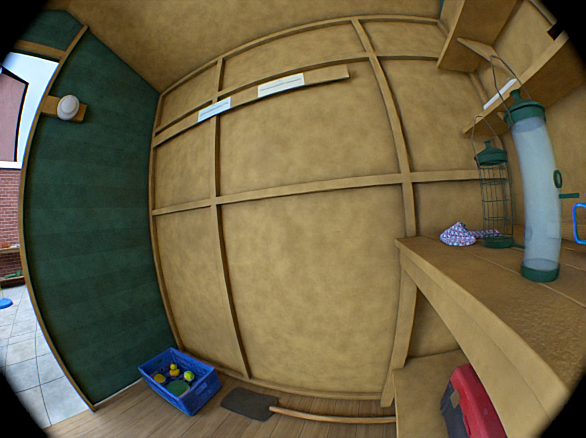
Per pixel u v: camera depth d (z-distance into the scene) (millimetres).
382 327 626
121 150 776
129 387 514
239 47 759
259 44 744
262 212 765
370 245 640
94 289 564
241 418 534
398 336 524
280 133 731
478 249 270
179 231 934
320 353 708
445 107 512
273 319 771
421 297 578
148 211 988
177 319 1004
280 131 730
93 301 539
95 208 633
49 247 349
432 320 558
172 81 921
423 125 553
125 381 512
